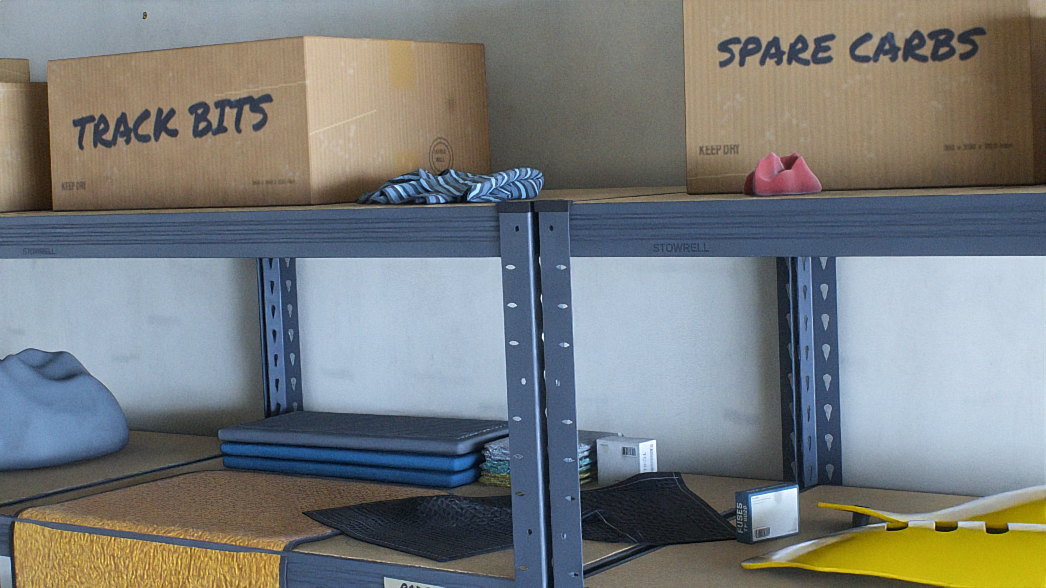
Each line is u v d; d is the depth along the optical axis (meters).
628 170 2.392
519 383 1.771
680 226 1.654
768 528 1.926
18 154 2.448
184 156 2.200
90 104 2.291
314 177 2.086
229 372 2.856
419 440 2.360
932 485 2.179
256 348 2.817
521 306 1.762
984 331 2.124
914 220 1.520
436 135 2.275
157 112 2.222
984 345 2.126
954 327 2.146
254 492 2.325
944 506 2.071
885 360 2.201
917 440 2.185
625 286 2.410
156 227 2.053
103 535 2.151
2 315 3.170
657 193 1.972
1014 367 2.107
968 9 1.670
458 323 2.580
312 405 2.759
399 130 2.214
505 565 1.865
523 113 2.483
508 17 2.484
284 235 1.939
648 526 2.017
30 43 3.066
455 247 1.805
